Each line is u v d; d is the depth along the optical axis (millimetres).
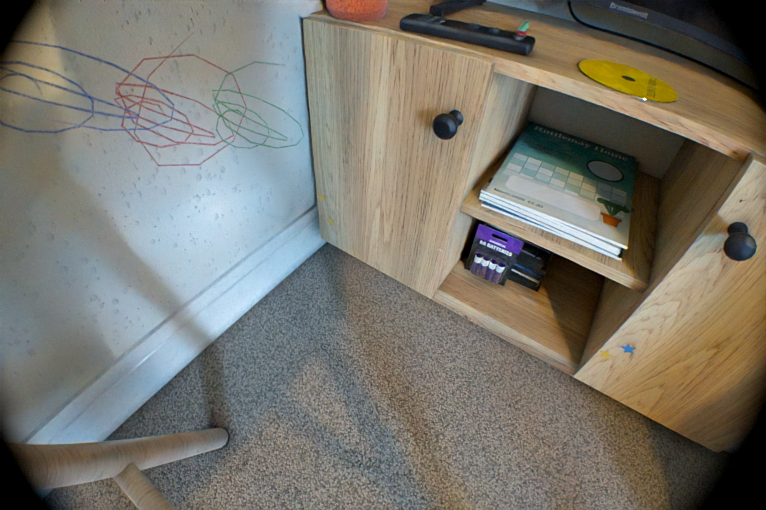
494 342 711
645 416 607
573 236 505
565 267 768
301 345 689
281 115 600
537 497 519
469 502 514
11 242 336
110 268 456
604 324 581
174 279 560
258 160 602
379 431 586
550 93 679
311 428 584
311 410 605
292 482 525
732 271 359
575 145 660
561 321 671
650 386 518
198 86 453
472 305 689
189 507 488
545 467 550
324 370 656
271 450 556
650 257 494
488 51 417
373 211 660
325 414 601
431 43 436
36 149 324
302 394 623
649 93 361
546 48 448
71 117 342
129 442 306
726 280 369
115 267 462
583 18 593
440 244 610
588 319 675
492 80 425
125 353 530
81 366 472
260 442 563
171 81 419
